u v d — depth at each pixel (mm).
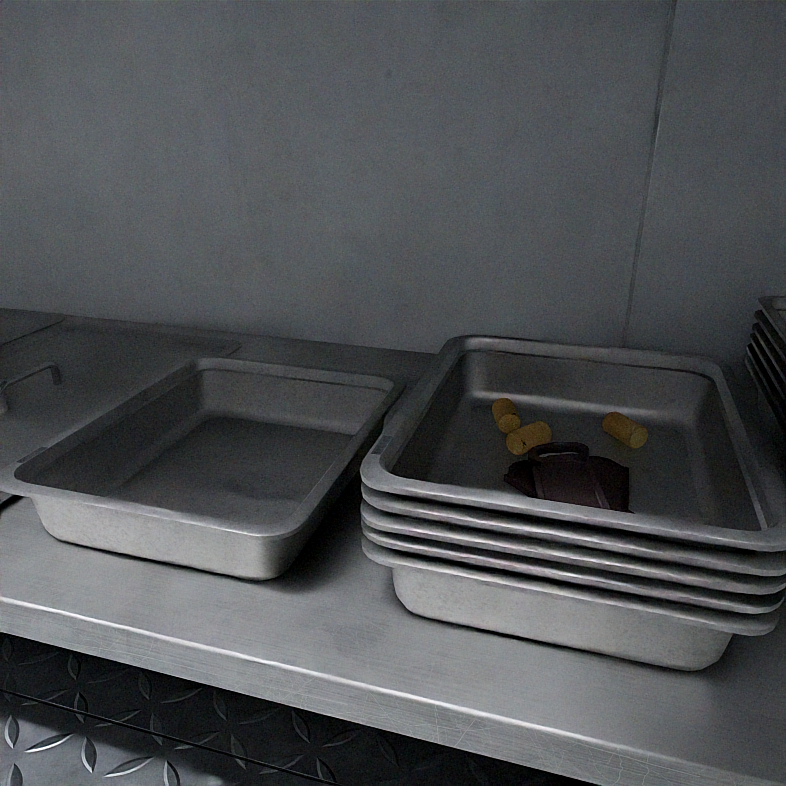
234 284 1152
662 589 415
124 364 980
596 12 865
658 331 984
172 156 1100
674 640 443
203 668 485
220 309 1177
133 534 549
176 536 535
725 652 477
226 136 1062
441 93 951
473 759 652
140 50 1051
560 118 920
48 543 587
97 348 1042
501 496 429
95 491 654
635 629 448
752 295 932
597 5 862
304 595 528
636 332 993
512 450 616
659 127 891
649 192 922
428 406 586
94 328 1117
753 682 453
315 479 689
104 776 632
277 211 1083
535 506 419
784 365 692
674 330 977
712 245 923
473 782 630
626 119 898
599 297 990
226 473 698
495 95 933
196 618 504
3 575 547
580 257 978
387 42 947
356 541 594
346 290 1098
